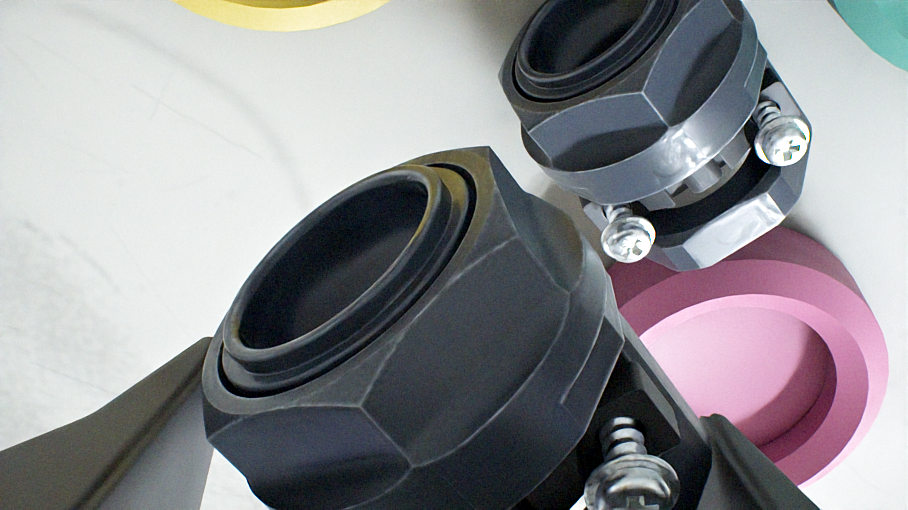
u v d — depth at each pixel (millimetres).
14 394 250
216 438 109
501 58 212
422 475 100
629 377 114
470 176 116
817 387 241
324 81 214
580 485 113
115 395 251
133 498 98
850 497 271
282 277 123
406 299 101
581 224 230
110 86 213
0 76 211
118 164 221
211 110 216
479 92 215
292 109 216
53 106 215
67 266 233
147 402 108
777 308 222
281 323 121
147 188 224
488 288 102
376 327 101
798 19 209
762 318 232
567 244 114
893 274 238
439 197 108
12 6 204
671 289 218
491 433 101
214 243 231
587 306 107
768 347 235
